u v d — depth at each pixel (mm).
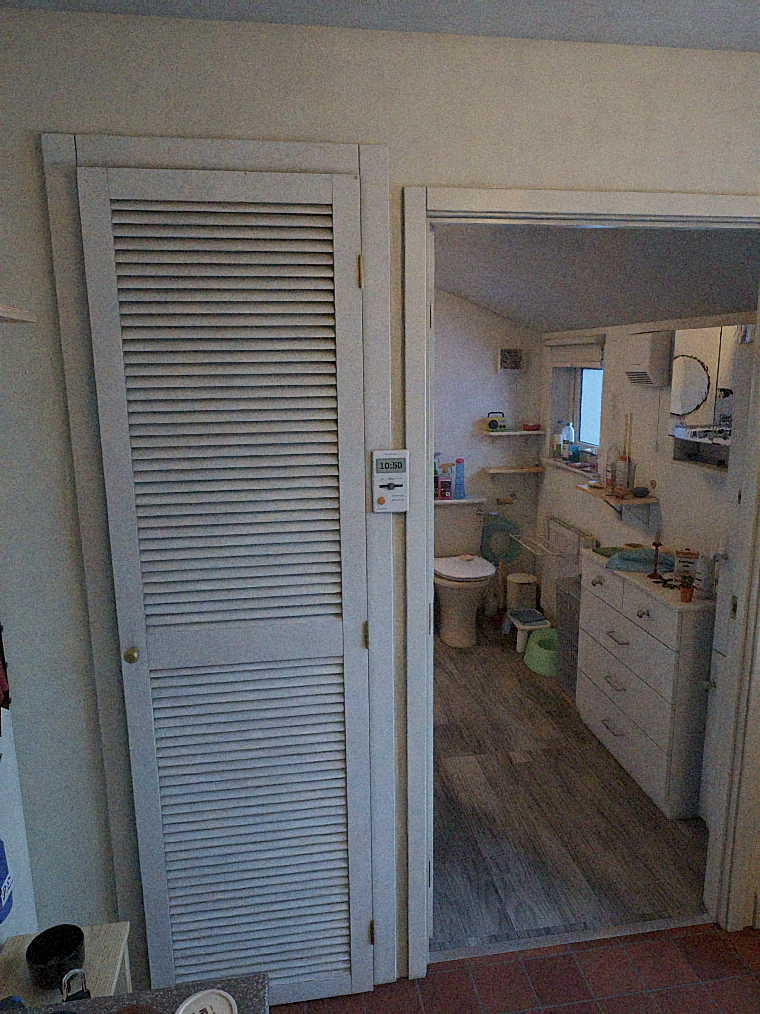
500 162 1586
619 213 1636
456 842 2526
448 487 4475
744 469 1940
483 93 1551
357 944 1883
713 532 2882
